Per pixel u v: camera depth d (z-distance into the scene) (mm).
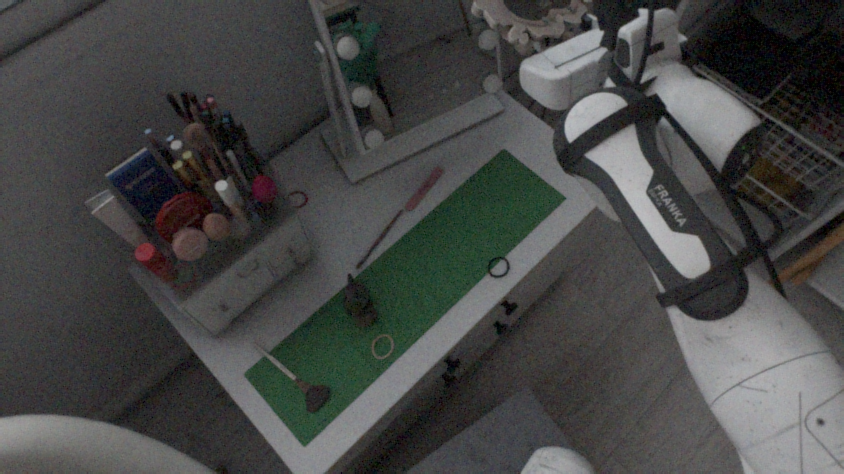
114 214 778
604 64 716
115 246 1078
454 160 1193
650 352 1566
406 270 1087
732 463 1445
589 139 555
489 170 1181
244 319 1049
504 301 1152
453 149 1204
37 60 736
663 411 1499
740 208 575
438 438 1474
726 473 1435
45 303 1046
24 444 729
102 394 1395
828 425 435
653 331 1591
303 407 981
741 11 1782
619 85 657
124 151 942
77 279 1064
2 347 1042
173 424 1493
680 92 613
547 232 1121
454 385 1531
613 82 667
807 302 1624
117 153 935
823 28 1674
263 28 981
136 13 790
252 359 1018
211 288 910
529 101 1931
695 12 1428
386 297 1065
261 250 944
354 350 1023
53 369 1192
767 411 457
